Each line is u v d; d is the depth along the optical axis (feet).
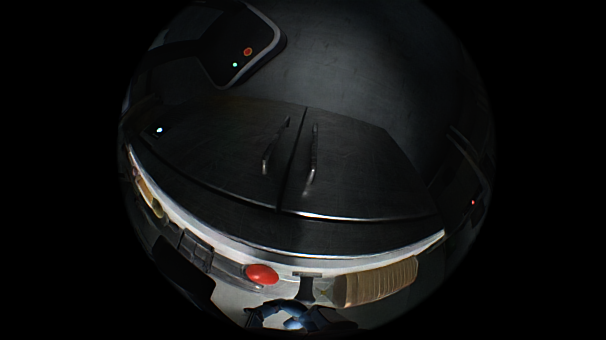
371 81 2.481
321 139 1.520
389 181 1.141
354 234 0.650
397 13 1.097
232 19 1.153
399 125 2.929
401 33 1.536
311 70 2.508
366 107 2.822
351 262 0.508
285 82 2.683
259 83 2.704
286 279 0.909
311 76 2.581
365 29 1.771
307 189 0.904
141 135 0.698
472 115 1.405
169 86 2.439
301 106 2.419
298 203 0.796
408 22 1.164
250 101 2.207
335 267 0.482
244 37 1.459
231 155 1.000
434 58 1.551
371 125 2.490
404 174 1.299
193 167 0.770
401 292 0.976
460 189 2.326
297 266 0.470
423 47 1.515
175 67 2.065
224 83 1.931
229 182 0.787
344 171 1.141
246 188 0.791
